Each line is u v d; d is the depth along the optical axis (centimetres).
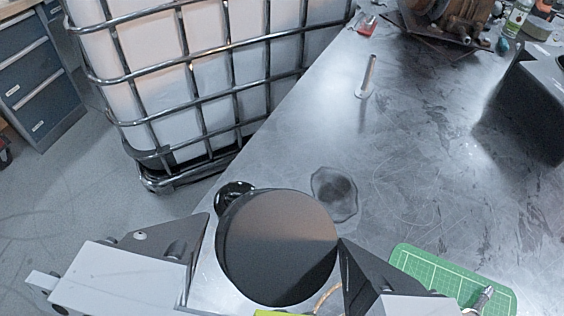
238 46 106.2
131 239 11.7
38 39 130.6
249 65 119.5
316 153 55.3
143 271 10.0
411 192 50.6
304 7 107.7
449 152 56.7
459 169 54.1
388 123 60.9
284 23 111.7
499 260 42.4
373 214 47.9
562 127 51.4
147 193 151.4
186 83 111.2
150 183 142.5
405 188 51.1
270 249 16.3
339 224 46.7
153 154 125.6
